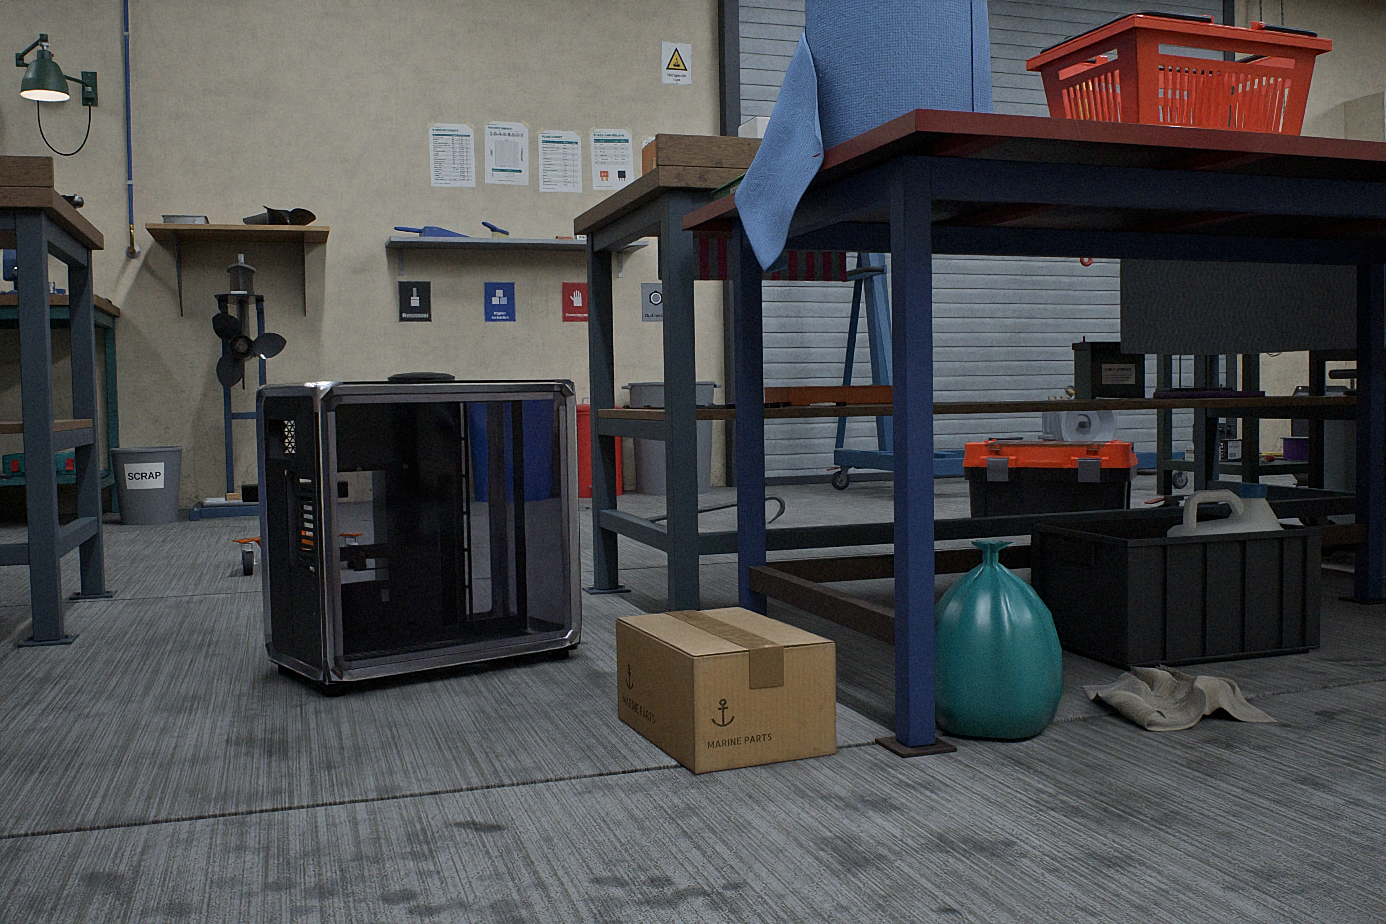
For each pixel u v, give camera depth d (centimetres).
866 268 541.5
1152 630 206.4
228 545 411.2
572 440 221.7
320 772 157.8
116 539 434.7
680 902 115.5
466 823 138.1
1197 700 176.1
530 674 212.5
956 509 490.1
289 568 207.5
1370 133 733.7
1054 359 684.1
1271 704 181.7
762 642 160.6
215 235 535.6
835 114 174.6
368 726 180.0
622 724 179.1
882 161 173.8
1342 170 184.5
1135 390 326.9
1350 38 751.1
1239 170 184.0
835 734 161.8
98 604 293.1
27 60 528.7
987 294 669.3
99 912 114.2
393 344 582.4
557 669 216.0
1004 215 218.5
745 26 620.4
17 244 240.0
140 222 546.0
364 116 573.8
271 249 563.7
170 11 545.7
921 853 126.6
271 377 566.1
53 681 211.3
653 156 250.9
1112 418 589.6
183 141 550.0
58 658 230.7
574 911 113.8
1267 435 742.9
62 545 255.1
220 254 557.0
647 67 614.5
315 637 199.4
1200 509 278.0
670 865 124.8
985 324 669.7
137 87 543.0
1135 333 262.5
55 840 133.4
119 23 539.5
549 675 211.5
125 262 544.8
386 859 127.4
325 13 566.3
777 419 634.7
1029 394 680.1
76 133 536.2
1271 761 154.1
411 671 203.8
